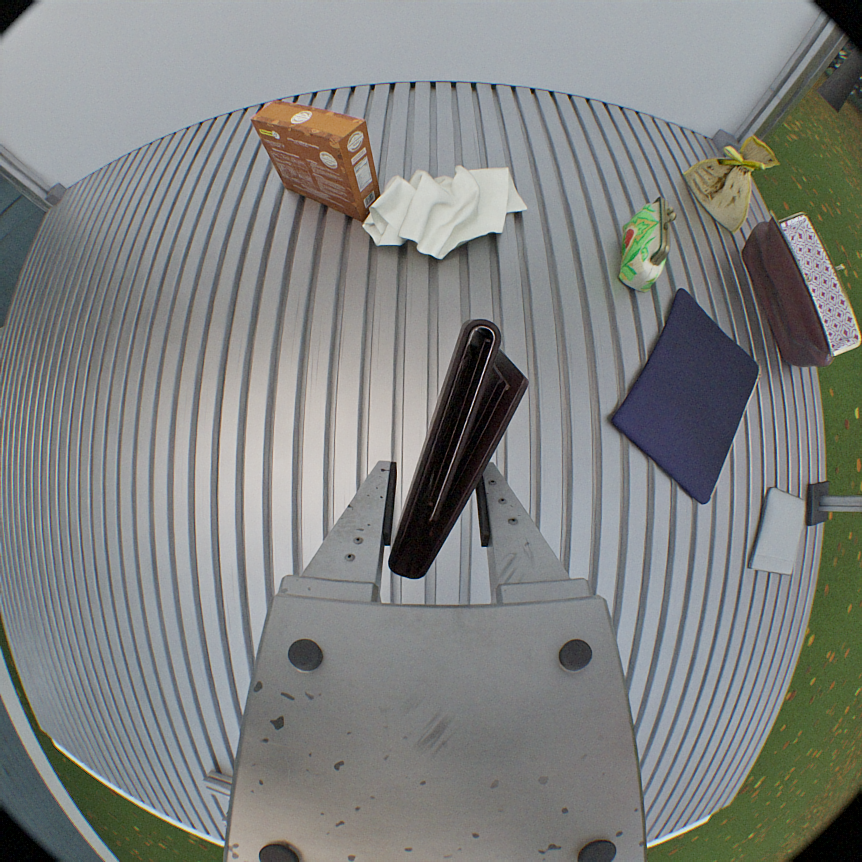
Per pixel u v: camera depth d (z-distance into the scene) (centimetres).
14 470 36.2
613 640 5.6
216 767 29.9
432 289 38.1
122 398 36.9
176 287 38.8
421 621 6.2
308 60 35.8
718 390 33.2
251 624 32.8
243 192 41.3
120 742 29.7
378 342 36.2
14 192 43.3
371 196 36.0
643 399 33.4
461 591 34.0
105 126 34.5
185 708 31.1
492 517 11.4
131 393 36.7
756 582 31.2
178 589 34.6
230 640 32.6
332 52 35.0
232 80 36.3
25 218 55.9
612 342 35.6
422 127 40.4
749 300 35.9
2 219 49.9
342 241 38.2
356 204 35.0
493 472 13.1
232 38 27.8
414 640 5.9
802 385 34.5
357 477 34.7
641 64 30.7
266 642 5.6
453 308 36.5
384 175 39.3
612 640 5.6
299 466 36.1
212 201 40.0
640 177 38.8
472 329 10.2
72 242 42.0
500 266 37.0
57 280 40.7
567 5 23.8
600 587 32.4
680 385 33.4
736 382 33.3
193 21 21.8
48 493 35.6
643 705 30.3
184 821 26.8
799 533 30.3
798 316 28.2
